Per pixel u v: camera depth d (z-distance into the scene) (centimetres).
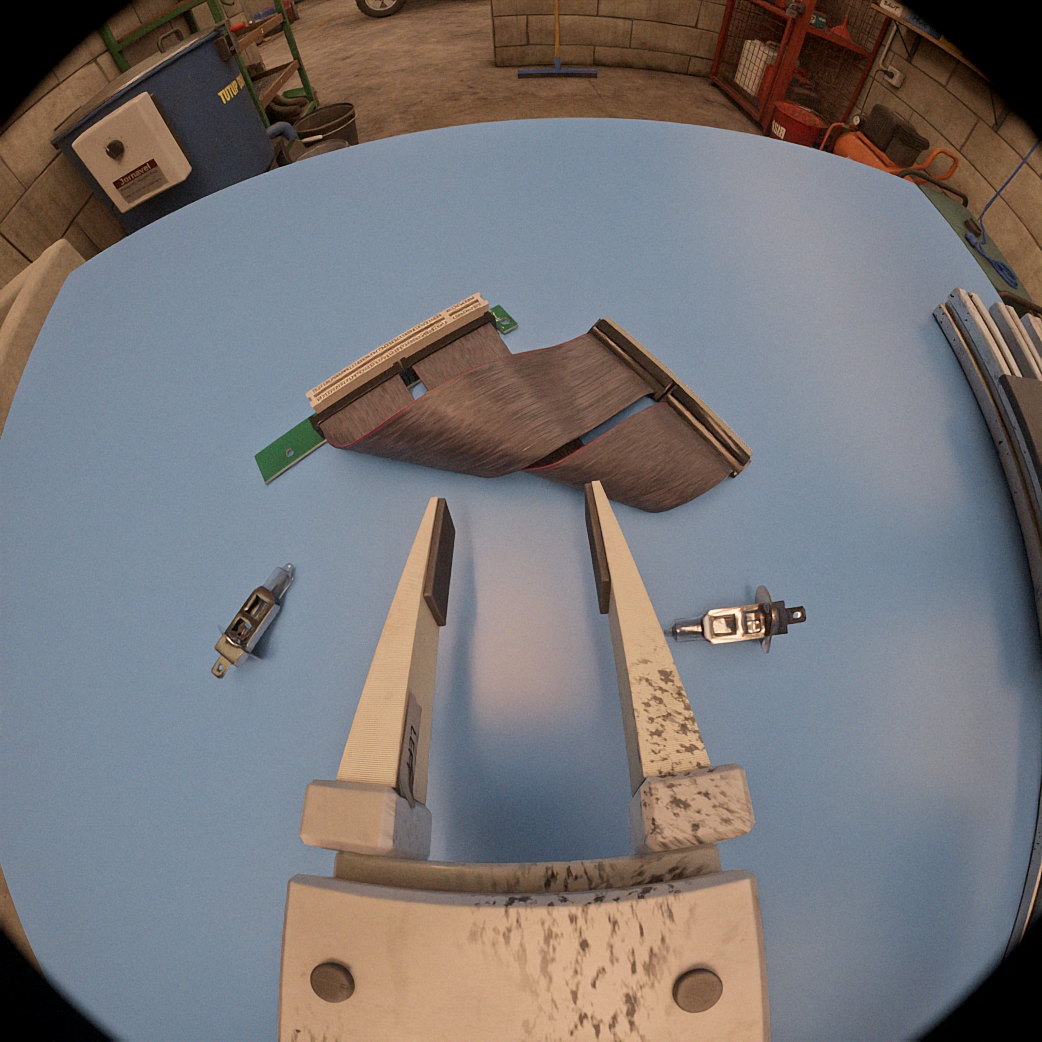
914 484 16.4
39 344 22.3
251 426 18.1
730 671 14.7
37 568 16.8
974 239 70.4
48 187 53.9
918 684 13.9
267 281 20.8
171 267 22.4
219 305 20.6
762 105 135.6
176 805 13.6
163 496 17.4
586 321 18.9
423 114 153.4
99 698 14.8
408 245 20.8
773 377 18.0
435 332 17.1
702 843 5.2
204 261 22.1
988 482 16.3
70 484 18.1
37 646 15.5
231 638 13.6
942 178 84.4
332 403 16.9
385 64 186.2
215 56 51.1
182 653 15.5
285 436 17.5
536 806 13.8
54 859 11.9
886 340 18.7
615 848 13.2
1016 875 9.5
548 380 15.4
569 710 14.7
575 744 14.3
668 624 15.3
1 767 13.3
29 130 36.4
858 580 15.4
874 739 13.5
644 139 23.9
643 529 16.3
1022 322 17.4
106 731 14.4
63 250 35.3
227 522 16.9
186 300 21.1
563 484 15.6
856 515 16.1
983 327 15.7
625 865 5.4
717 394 17.7
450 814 13.8
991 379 16.3
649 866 5.3
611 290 19.4
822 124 120.7
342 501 17.0
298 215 22.5
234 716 14.8
